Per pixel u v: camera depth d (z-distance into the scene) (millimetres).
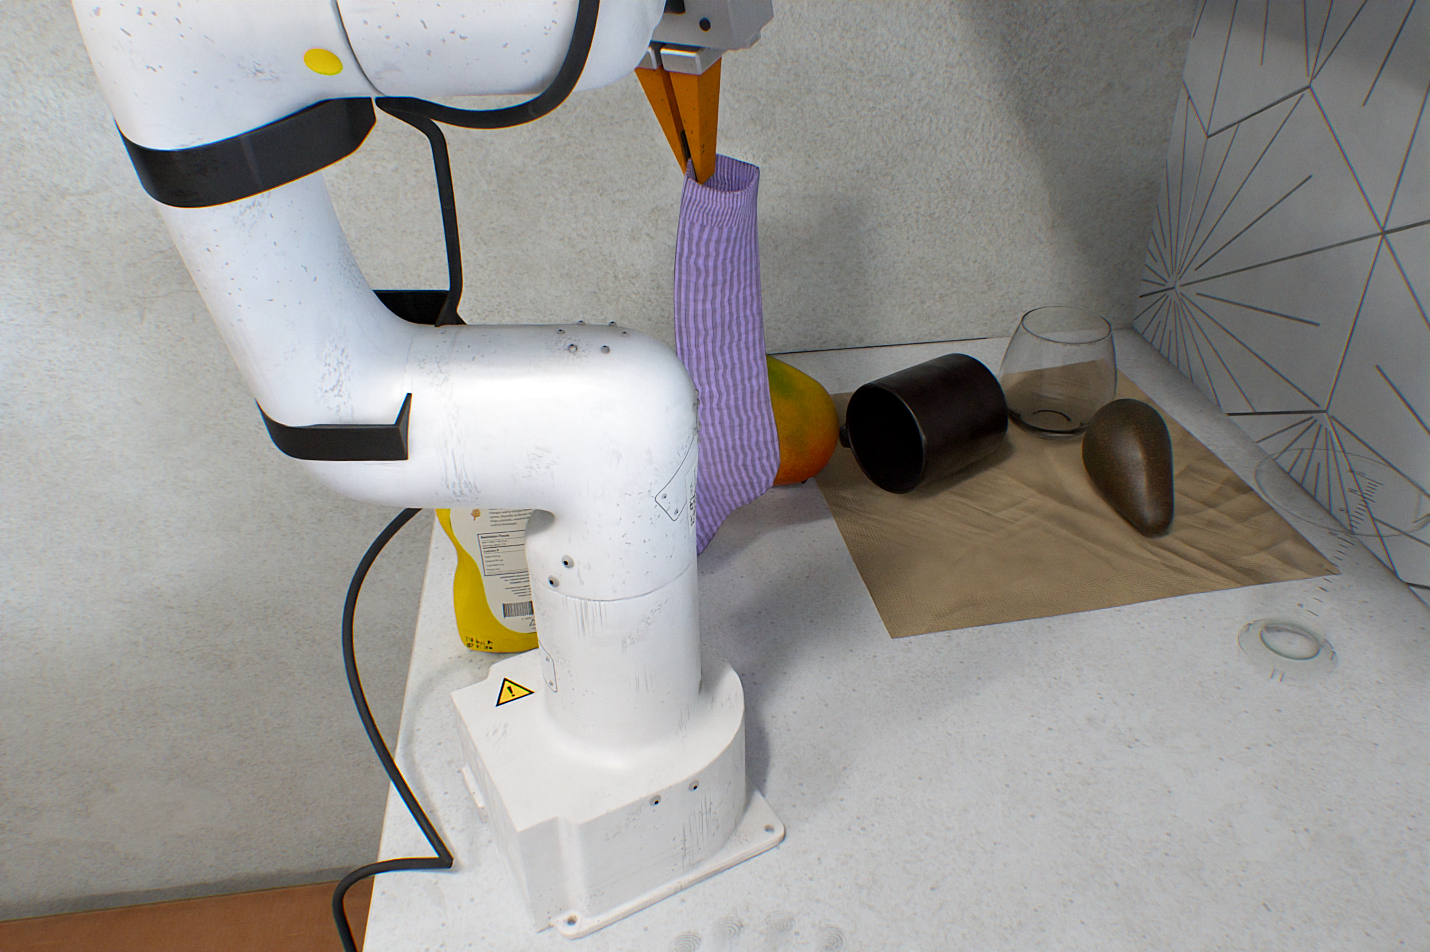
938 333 1083
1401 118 717
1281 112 840
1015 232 1035
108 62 311
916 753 631
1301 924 532
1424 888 548
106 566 1113
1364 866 559
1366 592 744
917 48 933
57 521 1079
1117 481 804
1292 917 536
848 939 531
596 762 528
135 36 303
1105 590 751
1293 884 552
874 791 608
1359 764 616
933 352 1067
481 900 555
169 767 1268
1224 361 945
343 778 1310
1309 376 833
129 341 989
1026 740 638
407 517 551
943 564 780
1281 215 850
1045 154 997
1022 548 794
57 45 854
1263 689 668
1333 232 792
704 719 550
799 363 1054
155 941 1275
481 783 555
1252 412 912
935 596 750
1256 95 869
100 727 1224
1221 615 727
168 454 1054
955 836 581
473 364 441
